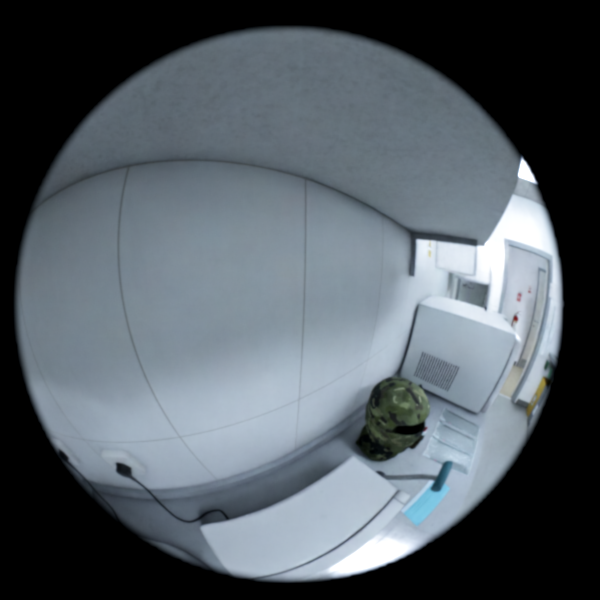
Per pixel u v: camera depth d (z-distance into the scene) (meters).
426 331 0.598
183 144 0.095
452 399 0.444
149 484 0.143
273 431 0.307
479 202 0.106
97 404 0.102
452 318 0.482
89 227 0.079
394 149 0.100
